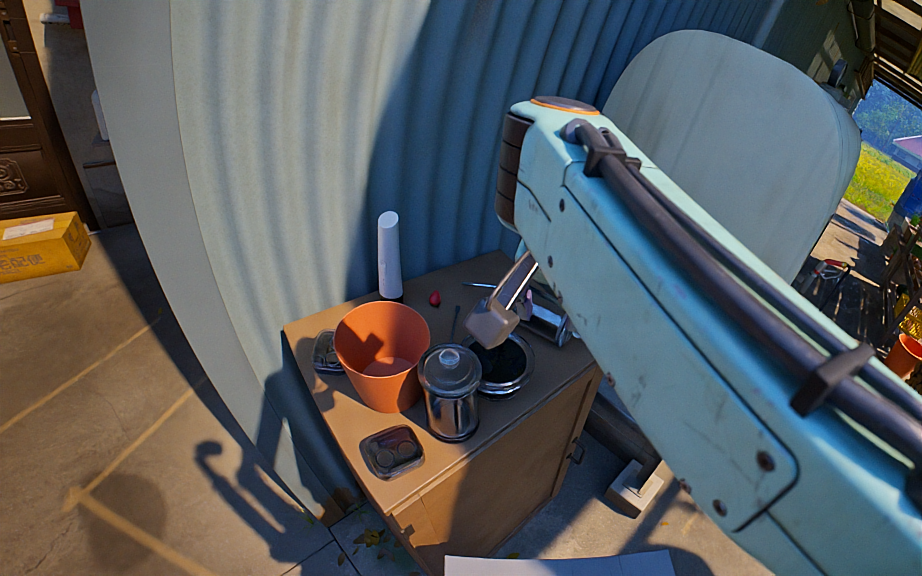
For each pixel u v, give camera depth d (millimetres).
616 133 152
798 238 633
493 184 725
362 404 368
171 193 176
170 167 168
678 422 77
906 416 52
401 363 453
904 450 50
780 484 58
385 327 431
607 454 1250
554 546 871
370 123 415
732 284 74
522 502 733
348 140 397
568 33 664
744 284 86
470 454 411
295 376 416
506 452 516
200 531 294
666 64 657
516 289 224
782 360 64
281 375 390
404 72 423
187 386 488
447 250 675
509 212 147
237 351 297
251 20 204
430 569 423
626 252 90
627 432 1190
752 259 104
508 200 146
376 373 415
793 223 630
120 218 531
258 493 468
